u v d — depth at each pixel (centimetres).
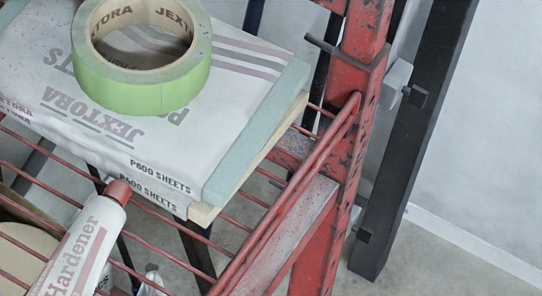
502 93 187.7
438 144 204.0
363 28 90.6
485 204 208.4
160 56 93.6
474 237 215.7
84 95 90.9
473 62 186.3
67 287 84.0
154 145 88.7
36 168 178.7
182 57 89.0
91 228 85.3
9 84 91.0
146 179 89.1
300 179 90.0
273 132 92.7
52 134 91.7
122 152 88.4
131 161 88.7
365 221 204.8
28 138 180.5
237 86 92.5
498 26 178.5
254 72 93.4
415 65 180.1
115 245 214.4
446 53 176.0
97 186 176.4
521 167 197.1
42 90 90.9
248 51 94.6
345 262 216.0
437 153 205.8
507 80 185.2
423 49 177.6
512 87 185.6
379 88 98.6
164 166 87.7
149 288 128.0
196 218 88.7
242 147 89.4
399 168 193.8
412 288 213.9
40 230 136.5
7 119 171.6
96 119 89.7
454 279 215.7
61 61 92.6
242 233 217.9
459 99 193.7
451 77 183.7
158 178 88.6
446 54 176.1
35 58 92.6
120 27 95.0
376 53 93.3
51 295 83.9
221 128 90.1
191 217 89.0
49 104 90.2
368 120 100.7
